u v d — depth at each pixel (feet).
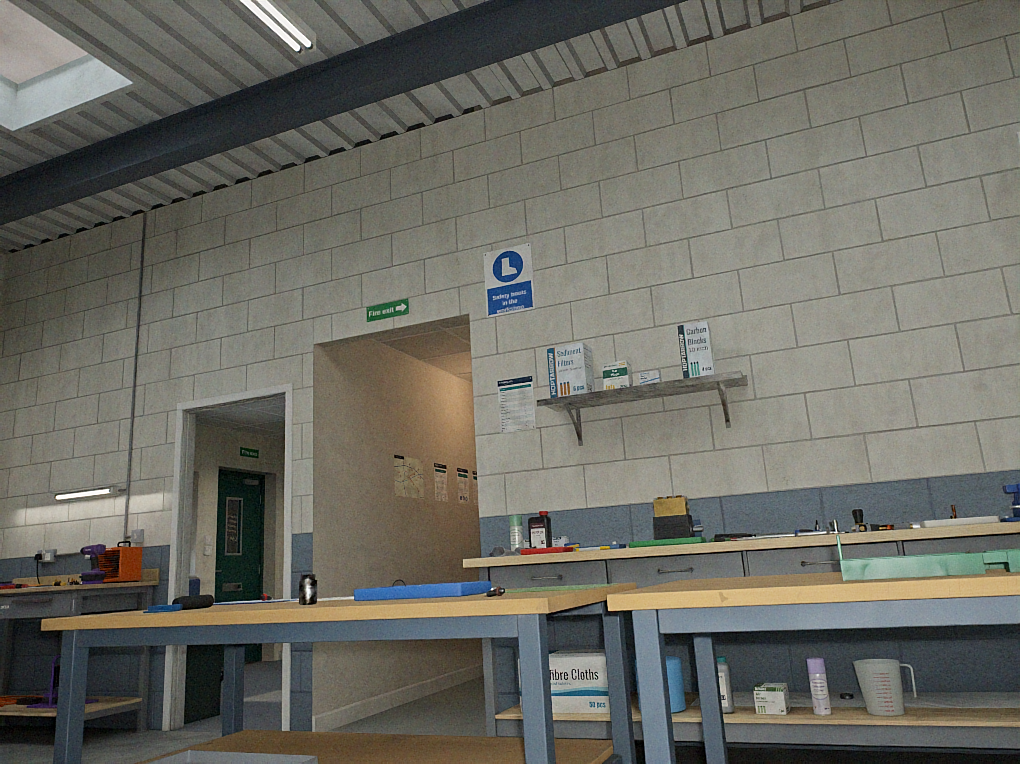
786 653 11.268
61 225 19.260
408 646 17.520
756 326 12.397
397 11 12.731
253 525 28.766
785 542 9.447
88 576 15.016
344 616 4.554
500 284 14.397
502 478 13.608
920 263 11.620
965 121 11.773
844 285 11.990
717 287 12.777
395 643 17.044
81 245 19.434
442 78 13.061
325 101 13.493
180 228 18.145
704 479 12.234
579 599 4.573
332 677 14.840
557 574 10.684
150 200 18.423
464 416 22.075
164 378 17.347
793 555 9.551
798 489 11.667
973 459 10.833
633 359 13.099
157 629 5.249
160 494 16.692
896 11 12.528
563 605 4.304
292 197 16.922
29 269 20.085
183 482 16.578
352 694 15.341
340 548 15.691
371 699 15.830
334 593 15.288
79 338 18.749
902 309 11.590
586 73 14.604
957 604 3.469
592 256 13.787
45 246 20.000
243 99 14.564
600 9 11.651
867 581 3.635
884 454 11.291
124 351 18.035
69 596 14.573
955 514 10.026
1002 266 11.186
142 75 13.812
